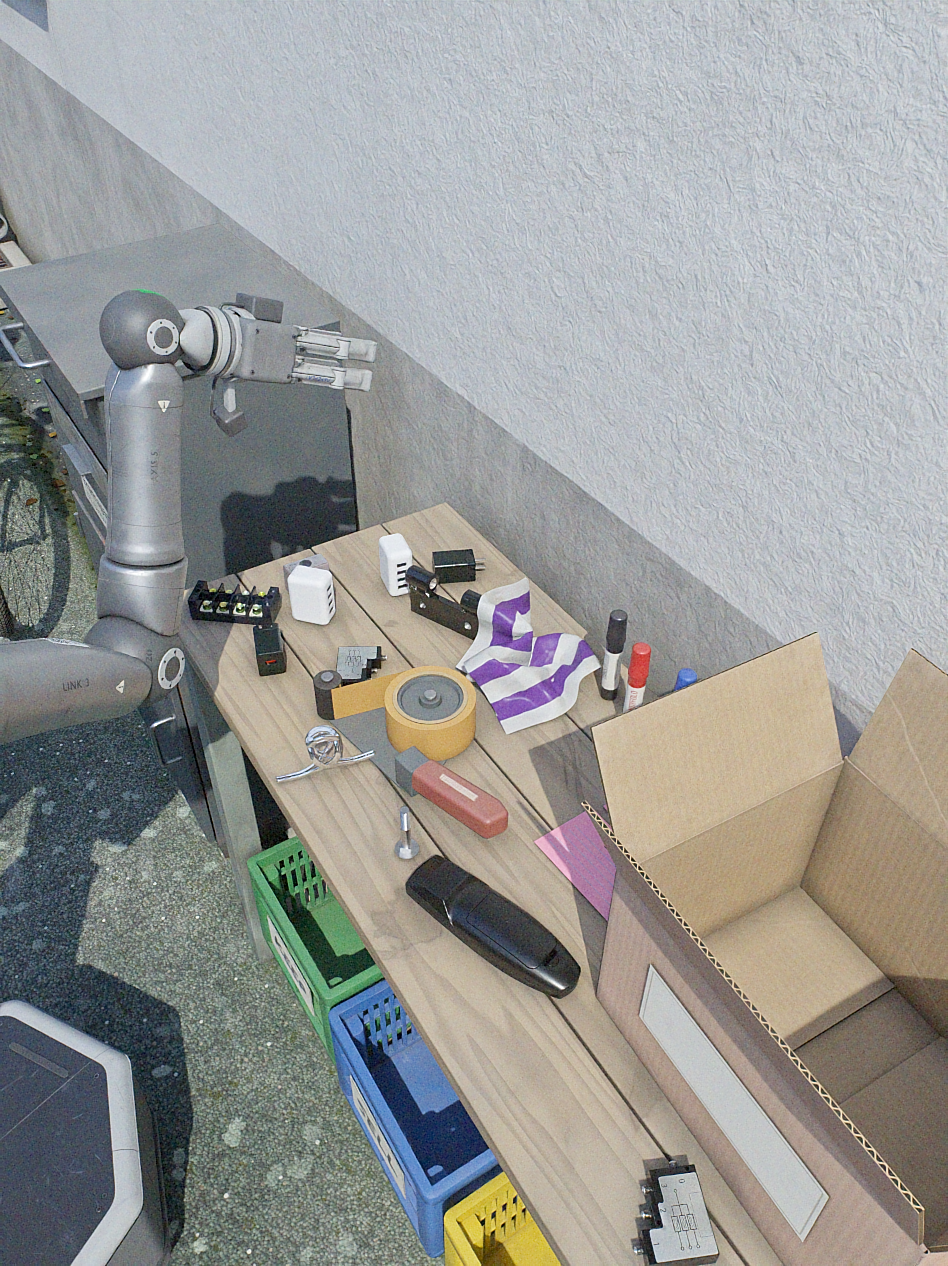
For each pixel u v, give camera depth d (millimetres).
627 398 1091
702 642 1128
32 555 2713
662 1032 787
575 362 1149
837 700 976
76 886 1920
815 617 962
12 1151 1310
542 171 1081
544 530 1338
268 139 1661
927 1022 876
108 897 1902
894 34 702
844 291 808
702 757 795
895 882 854
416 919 952
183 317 926
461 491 1506
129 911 1880
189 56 1831
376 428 1694
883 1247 611
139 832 2018
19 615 2524
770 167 828
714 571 1067
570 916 957
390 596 1320
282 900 1645
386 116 1317
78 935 1841
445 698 1108
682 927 613
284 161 1637
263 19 1524
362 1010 1430
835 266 807
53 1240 1233
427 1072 1541
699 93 864
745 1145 724
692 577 1102
